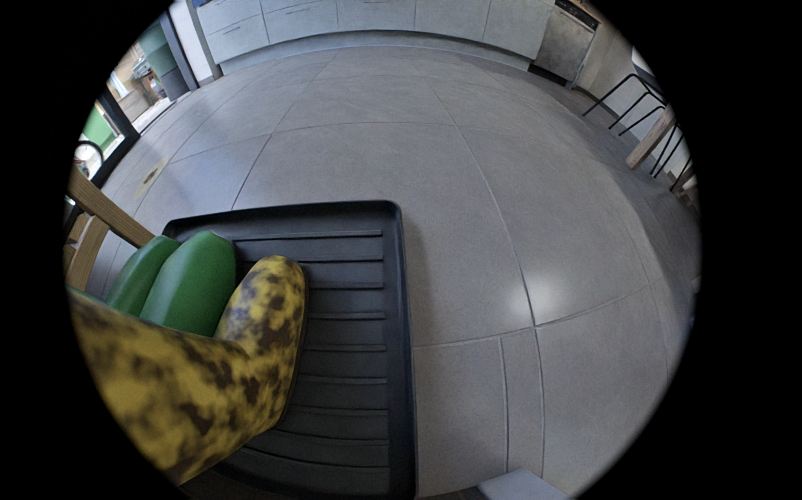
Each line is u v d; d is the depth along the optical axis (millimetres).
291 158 346
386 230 260
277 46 1049
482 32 944
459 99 512
